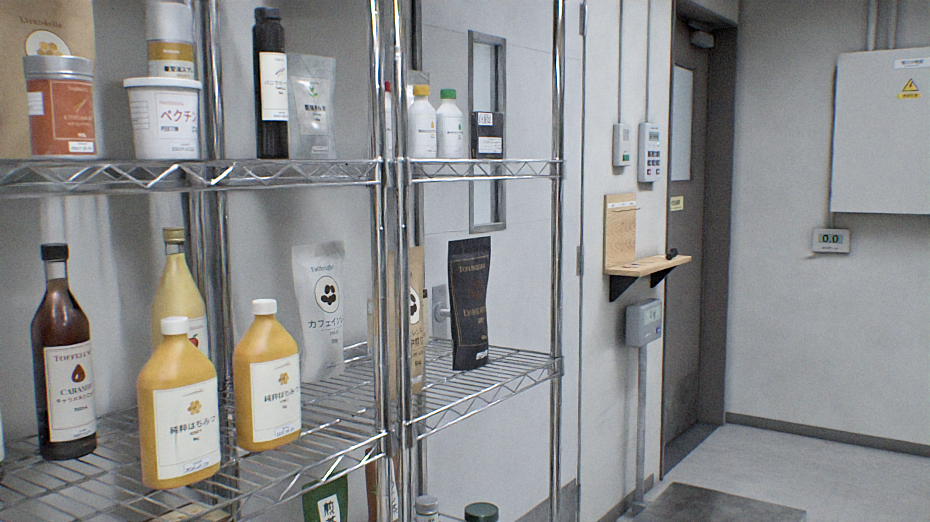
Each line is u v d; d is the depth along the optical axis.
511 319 2.333
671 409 3.934
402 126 1.176
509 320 2.324
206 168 1.431
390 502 1.208
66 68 0.816
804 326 3.997
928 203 3.522
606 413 2.973
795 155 3.934
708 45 3.887
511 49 2.235
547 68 2.412
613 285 2.909
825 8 3.789
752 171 4.056
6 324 1.161
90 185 1.253
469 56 2.063
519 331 2.377
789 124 3.934
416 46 1.885
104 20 1.254
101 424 1.295
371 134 1.137
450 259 1.509
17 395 1.181
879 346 3.816
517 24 2.253
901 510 3.184
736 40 3.965
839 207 3.724
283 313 1.607
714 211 4.116
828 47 3.800
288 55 1.385
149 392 0.959
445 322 2.055
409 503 1.250
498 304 2.268
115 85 1.276
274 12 1.067
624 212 2.958
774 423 4.126
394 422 1.237
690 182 3.938
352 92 1.730
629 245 3.017
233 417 1.470
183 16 1.167
